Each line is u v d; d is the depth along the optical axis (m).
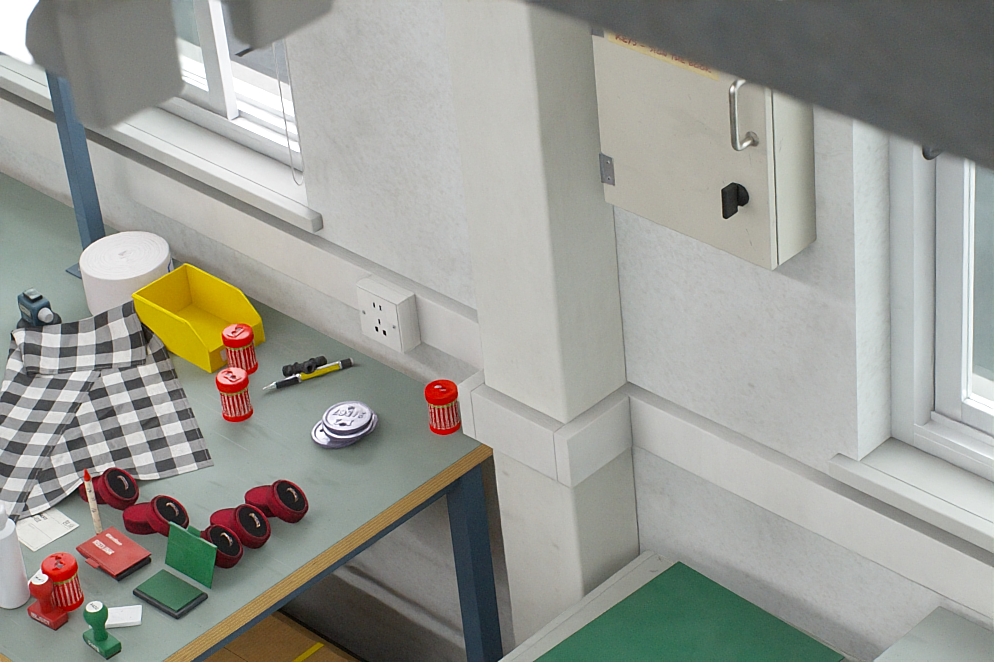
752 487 3.346
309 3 0.856
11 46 0.838
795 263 3.127
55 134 4.200
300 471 3.634
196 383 3.833
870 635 3.357
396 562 4.118
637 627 3.364
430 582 4.072
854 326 3.105
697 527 3.512
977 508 3.117
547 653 3.338
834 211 3.038
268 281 3.997
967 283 3.103
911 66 0.592
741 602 3.387
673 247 3.275
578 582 3.555
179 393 3.813
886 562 3.226
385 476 3.608
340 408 3.697
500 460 3.551
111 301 3.960
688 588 3.419
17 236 4.221
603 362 3.415
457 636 4.091
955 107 0.588
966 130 0.589
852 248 3.045
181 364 3.877
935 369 3.198
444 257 3.637
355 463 3.639
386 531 3.606
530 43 3.095
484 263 3.365
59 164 4.290
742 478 3.352
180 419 3.759
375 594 4.212
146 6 0.806
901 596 3.277
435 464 3.621
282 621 4.308
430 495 3.608
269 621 3.975
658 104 3.038
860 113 0.610
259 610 3.431
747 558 3.466
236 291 3.896
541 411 3.429
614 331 3.409
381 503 3.559
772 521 3.391
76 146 4.002
